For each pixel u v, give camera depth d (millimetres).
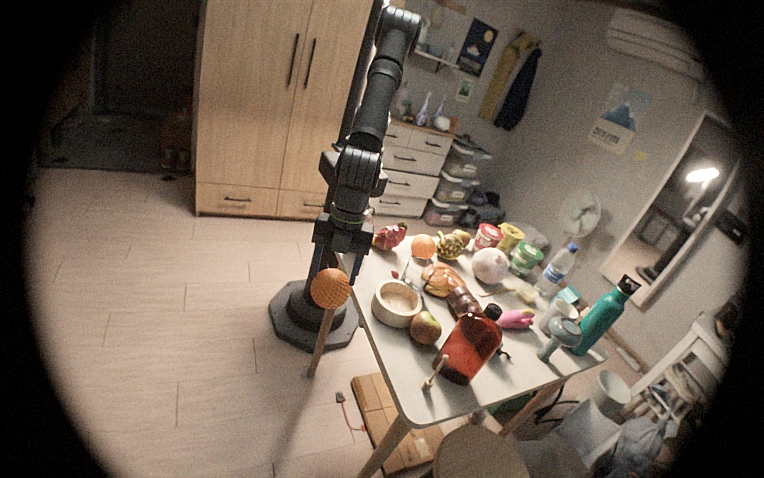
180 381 1157
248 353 1360
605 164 2444
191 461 950
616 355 2176
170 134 2459
